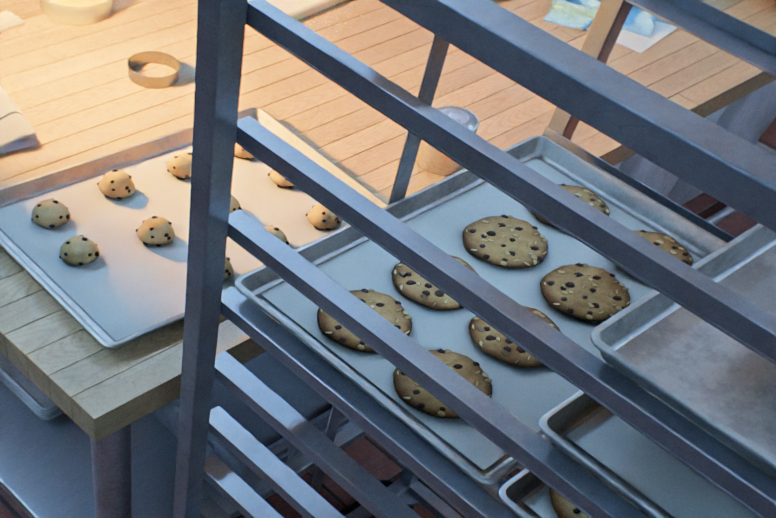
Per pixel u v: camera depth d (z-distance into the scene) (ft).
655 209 3.955
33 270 4.384
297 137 5.126
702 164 1.683
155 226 4.503
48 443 6.254
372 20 6.111
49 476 6.101
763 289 2.625
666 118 1.714
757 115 8.700
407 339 2.875
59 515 5.936
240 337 4.277
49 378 4.024
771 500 2.101
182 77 5.482
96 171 4.851
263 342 3.283
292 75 5.627
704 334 2.487
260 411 3.573
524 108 5.686
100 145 5.017
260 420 6.543
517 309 2.463
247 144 2.740
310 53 2.358
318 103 5.481
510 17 1.876
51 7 5.598
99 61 5.482
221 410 4.064
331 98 5.526
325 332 3.326
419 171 5.191
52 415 6.276
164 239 4.534
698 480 2.662
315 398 6.720
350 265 3.600
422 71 5.812
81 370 4.058
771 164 1.659
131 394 4.007
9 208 4.610
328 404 6.699
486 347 3.369
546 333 2.420
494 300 2.474
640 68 6.112
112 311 4.270
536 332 2.418
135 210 4.712
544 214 2.107
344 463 3.497
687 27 3.477
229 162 2.807
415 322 3.453
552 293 3.585
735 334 1.932
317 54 2.343
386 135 5.363
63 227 4.576
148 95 5.336
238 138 2.755
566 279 3.642
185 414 3.842
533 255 3.705
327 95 5.540
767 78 6.388
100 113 5.183
